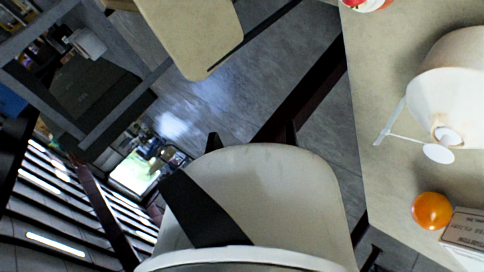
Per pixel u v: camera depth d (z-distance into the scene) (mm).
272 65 2140
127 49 1038
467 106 244
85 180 17053
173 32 637
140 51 4303
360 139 640
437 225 560
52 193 13210
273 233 86
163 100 6316
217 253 71
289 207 93
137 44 4106
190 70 722
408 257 3693
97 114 5602
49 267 8774
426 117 280
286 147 115
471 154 444
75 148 5539
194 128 6588
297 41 1736
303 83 1218
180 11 620
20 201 10418
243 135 4259
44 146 17331
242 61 2405
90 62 6625
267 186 99
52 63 1710
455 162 487
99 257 11991
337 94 1897
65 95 6147
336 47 1270
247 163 107
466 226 539
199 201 90
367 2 281
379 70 441
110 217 14666
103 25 949
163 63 1156
